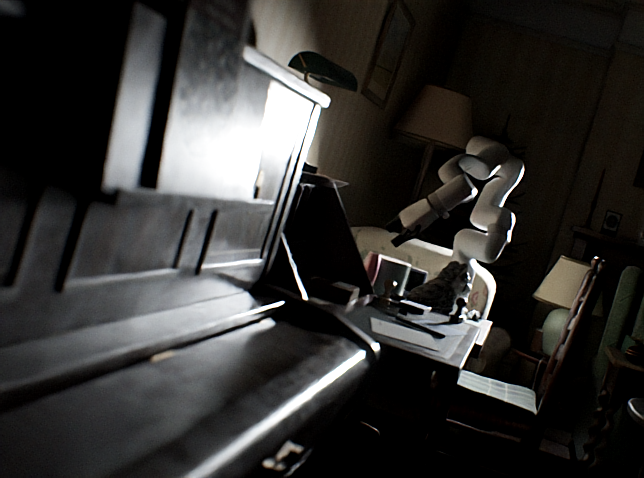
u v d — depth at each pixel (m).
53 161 1.005
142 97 1.076
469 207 6.759
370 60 4.198
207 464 0.991
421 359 2.047
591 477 3.517
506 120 6.737
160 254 1.391
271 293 1.967
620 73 6.292
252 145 1.509
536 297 4.158
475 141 3.420
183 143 1.197
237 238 1.734
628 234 6.267
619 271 6.214
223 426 1.105
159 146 1.143
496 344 4.385
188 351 1.362
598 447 3.506
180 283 1.515
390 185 5.780
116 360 1.153
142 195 1.044
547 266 6.684
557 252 6.321
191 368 1.279
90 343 1.149
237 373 1.338
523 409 3.235
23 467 0.797
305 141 1.981
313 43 3.251
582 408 4.692
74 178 1.021
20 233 0.992
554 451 3.785
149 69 1.082
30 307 1.062
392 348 2.055
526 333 6.693
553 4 6.711
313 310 1.956
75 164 1.024
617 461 4.027
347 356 1.776
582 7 6.674
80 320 1.198
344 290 2.500
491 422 3.191
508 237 3.468
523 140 6.720
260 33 2.701
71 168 1.024
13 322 1.035
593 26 6.674
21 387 0.937
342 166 4.290
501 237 3.459
